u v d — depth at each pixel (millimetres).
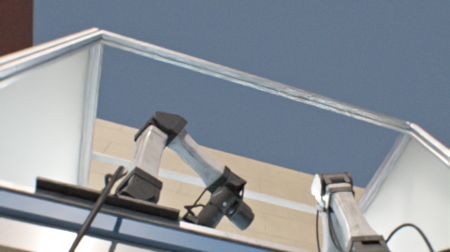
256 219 2055
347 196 771
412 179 1274
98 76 1233
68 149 1232
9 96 755
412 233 1198
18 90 786
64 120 1118
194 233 422
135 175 563
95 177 1948
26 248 322
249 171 2576
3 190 368
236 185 803
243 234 1892
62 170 1228
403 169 1342
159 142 719
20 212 350
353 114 1289
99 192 408
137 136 752
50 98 967
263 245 434
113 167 2090
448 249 466
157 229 386
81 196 409
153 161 652
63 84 1031
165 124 760
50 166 1104
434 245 1087
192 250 375
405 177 1317
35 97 877
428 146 1191
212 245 390
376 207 1451
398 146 1358
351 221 696
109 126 2545
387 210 1372
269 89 1241
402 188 1317
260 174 2586
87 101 1268
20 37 2099
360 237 645
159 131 740
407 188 1289
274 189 2445
